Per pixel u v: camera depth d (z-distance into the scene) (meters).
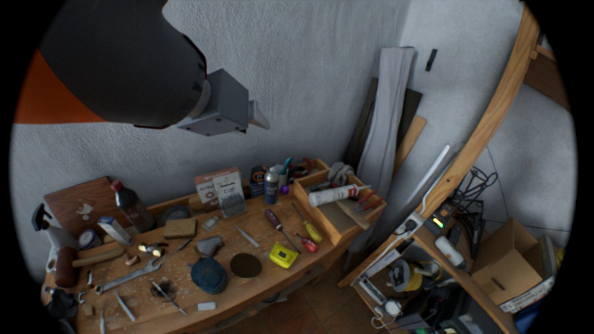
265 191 0.614
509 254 0.288
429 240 0.538
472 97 0.579
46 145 0.239
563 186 0.256
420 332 0.624
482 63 0.486
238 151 0.684
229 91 0.190
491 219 0.589
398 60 0.717
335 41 0.604
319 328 0.894
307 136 0.856
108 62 0.062
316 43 0.571
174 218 0.576
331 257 0.793
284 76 0.593
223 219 0.569
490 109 0.281
